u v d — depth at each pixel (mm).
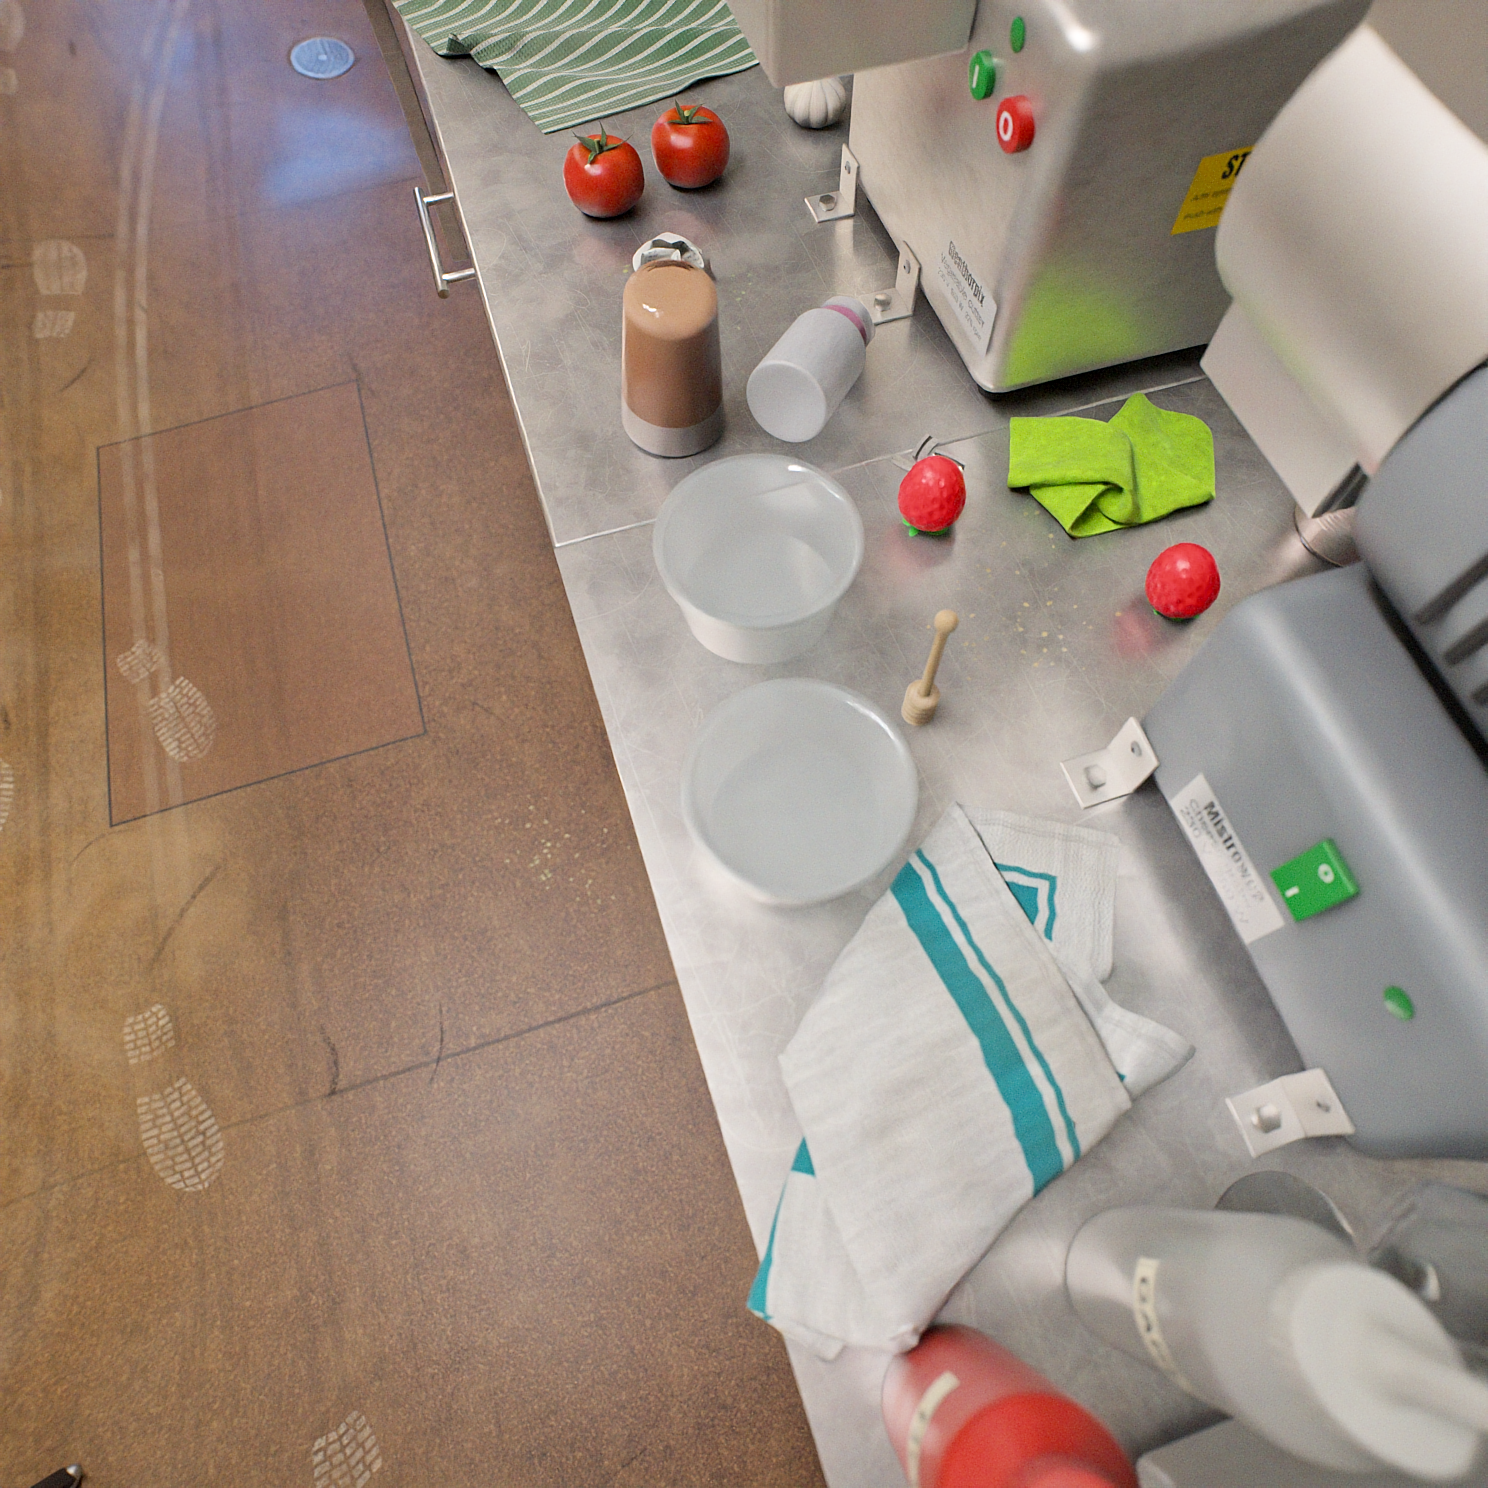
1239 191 396
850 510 655
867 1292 444
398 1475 1160
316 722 1589
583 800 1530
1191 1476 384
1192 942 531
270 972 1416
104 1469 1178
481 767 1555
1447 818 380
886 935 507
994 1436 295
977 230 595
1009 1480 276
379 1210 1282
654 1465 1162
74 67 2293
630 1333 1223
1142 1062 485
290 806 1527
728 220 779
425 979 1413
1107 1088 466
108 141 2210
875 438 681
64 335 1966
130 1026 1382
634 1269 1254
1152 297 622
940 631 495
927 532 641
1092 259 575
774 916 537
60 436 1853
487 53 861
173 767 1555
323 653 1644
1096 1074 469
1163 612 603
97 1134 1321
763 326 727
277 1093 1345
